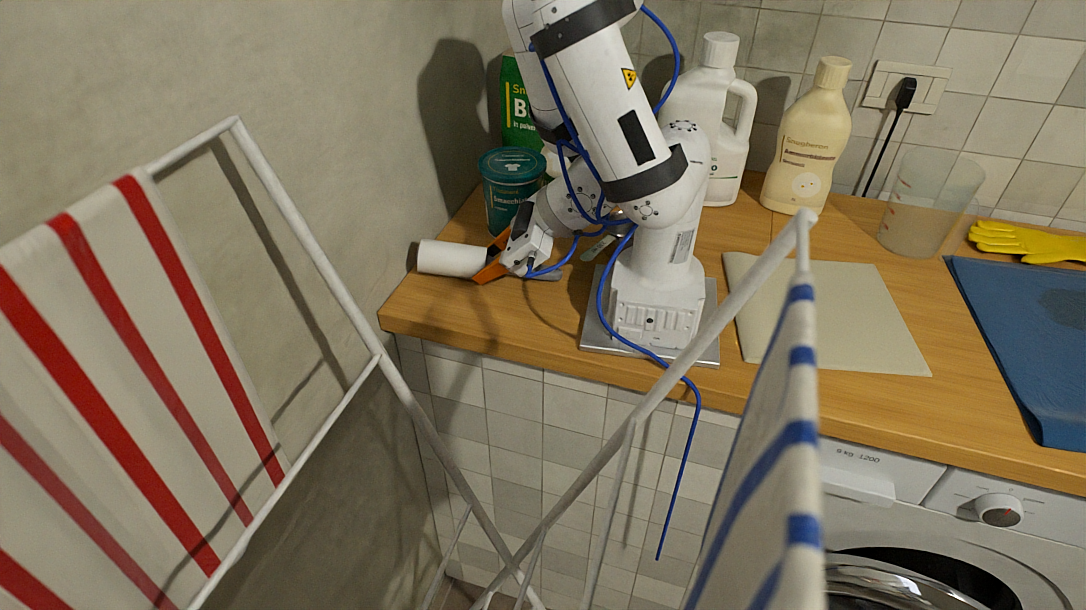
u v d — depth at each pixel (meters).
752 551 0.278
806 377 0.270
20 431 0.358
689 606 0.371
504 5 0.670
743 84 1.000
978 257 1.015
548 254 0.815
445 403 1.035
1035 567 0.867
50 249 0.352
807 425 0.250
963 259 0.995
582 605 0.425
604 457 0.599
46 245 0.349
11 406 0.354
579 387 0.905
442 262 0.902
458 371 0.968
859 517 0.911
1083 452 0.714
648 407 0.532
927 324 0.887
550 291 0.929
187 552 0.517
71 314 0.368
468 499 0.736
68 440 0.393
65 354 0.372
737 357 0.830
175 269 0.438
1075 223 1.110
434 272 0.915
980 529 0.851
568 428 0.977
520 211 0.859
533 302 0.909
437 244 0.908
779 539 0.250
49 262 0.352
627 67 0.561
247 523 0.578
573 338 0.852
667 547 1.116
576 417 0.953
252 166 0.490
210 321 0.480
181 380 0.472
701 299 0.788
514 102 1.068
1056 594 0.902
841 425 0.757
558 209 0.792
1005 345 0.849
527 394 0.953
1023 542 0.842
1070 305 0.917
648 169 0.601
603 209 0.778
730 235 1.052
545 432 1.002
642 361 0.821
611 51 0.552
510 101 1.070
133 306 0.416
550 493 1.118
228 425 0.531
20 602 0.385
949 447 0.728
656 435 0.923
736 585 0.299
